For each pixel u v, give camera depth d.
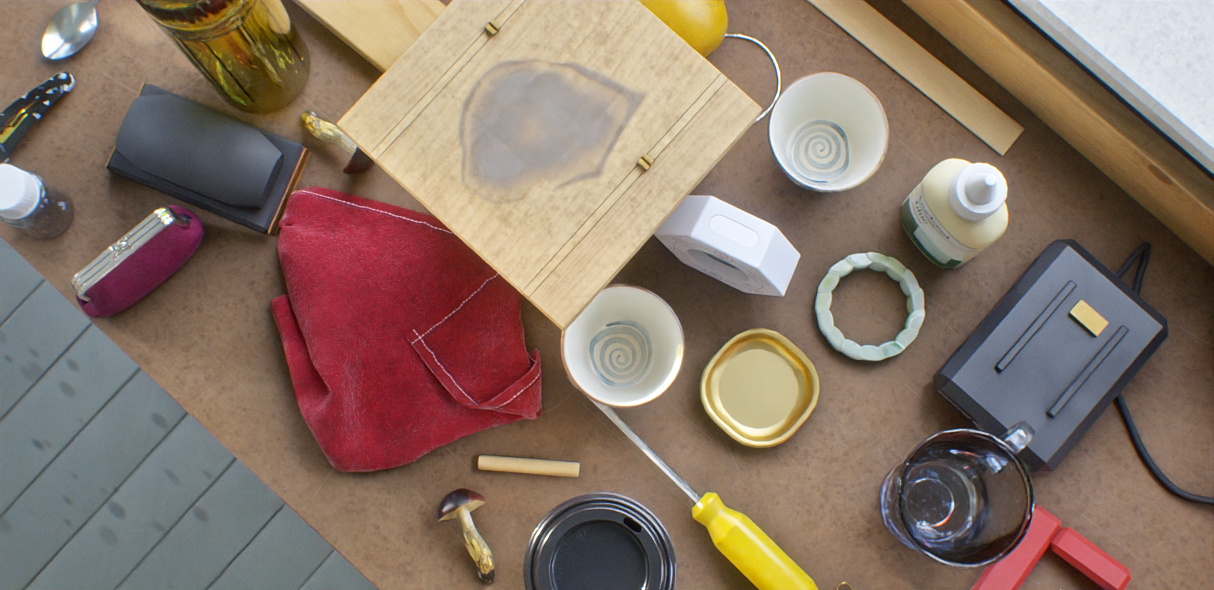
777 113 1.133
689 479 1.155
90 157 1.188
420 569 1.148
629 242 0.969
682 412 1.162
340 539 1.151
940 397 1.154
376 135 0.979
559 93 0.981
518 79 0.982
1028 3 1.081
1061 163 1.185
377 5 1.183
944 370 1.132
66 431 2.042
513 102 0.980
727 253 1.091
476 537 1.130
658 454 1.158
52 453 2.038
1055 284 1.133
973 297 1.172
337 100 1.193
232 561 2.020
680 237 1.106
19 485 2.033
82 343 2.057
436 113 0.980
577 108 0.981
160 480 2.033
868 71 1.195
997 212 1.064
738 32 1.199
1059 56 1.119
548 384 1.165
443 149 0.977
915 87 1.193
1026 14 1.094
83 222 1.182
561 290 0.966
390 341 1.152
